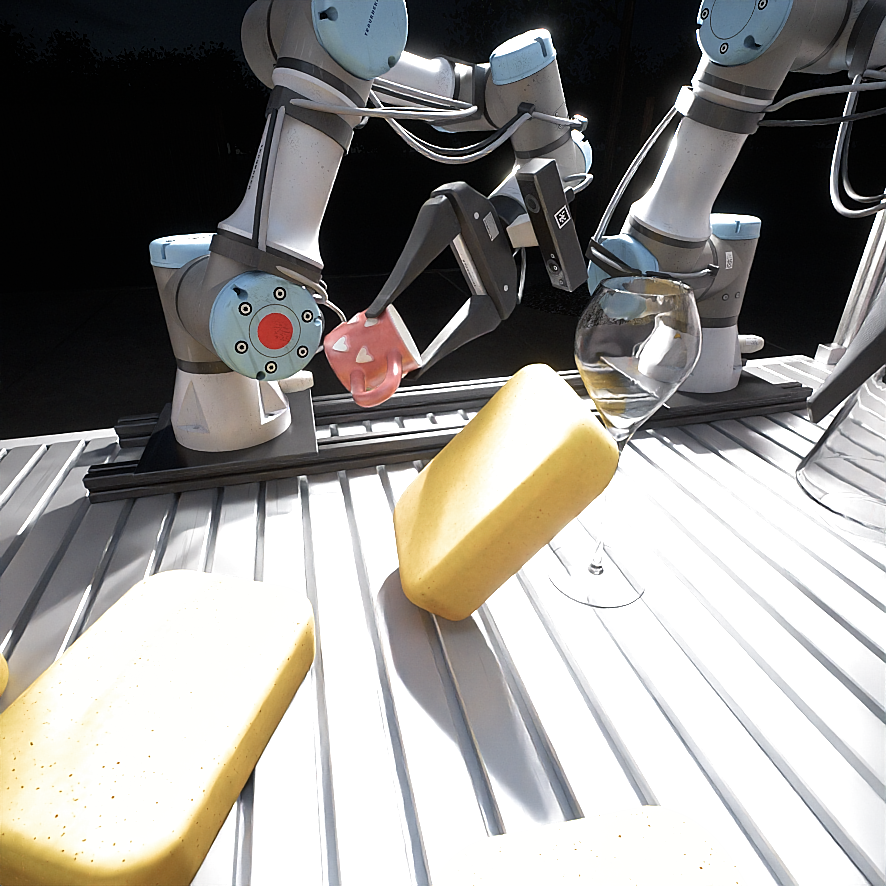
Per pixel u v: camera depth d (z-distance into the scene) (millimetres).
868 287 853
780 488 579
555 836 246
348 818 296
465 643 400
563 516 366
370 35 413
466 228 526
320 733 352
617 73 3909
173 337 556
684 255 583
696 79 506
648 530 517
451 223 510
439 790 309
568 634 407
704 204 559
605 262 616
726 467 617
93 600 459
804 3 440
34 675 379
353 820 295
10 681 375
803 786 312
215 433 574
